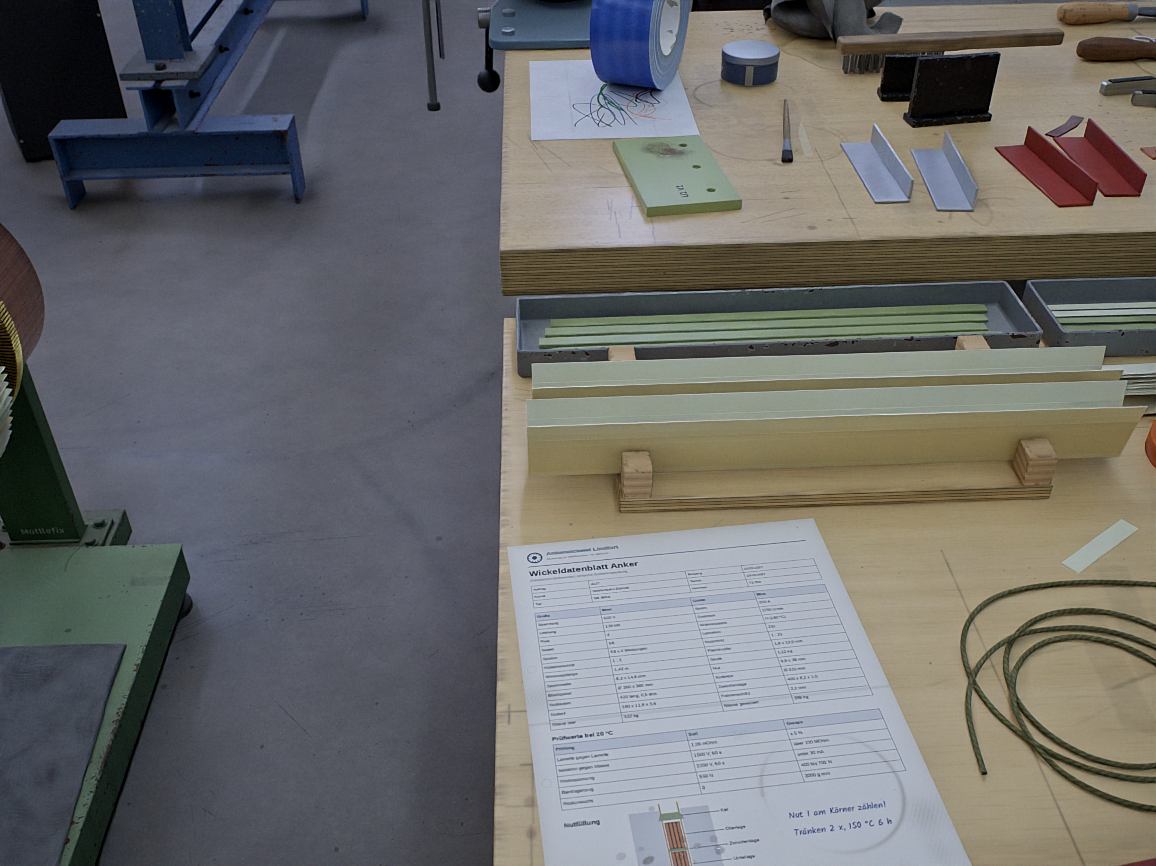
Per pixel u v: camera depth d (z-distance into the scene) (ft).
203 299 8.612
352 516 6.542
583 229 3.310
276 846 4.810
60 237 9.491
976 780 1.949
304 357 7.930
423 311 8.423
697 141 3.750
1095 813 1.893
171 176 9.763
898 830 1.870
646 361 2.654
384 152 10.869
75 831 4.489
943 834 1.863
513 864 1.831
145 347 8.064
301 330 8.225
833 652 2.186
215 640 5.772
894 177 3.541
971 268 3.310
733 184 3.550
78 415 7.396
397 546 6.329
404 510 6.579
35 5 10.073
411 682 5.531
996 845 1.847
